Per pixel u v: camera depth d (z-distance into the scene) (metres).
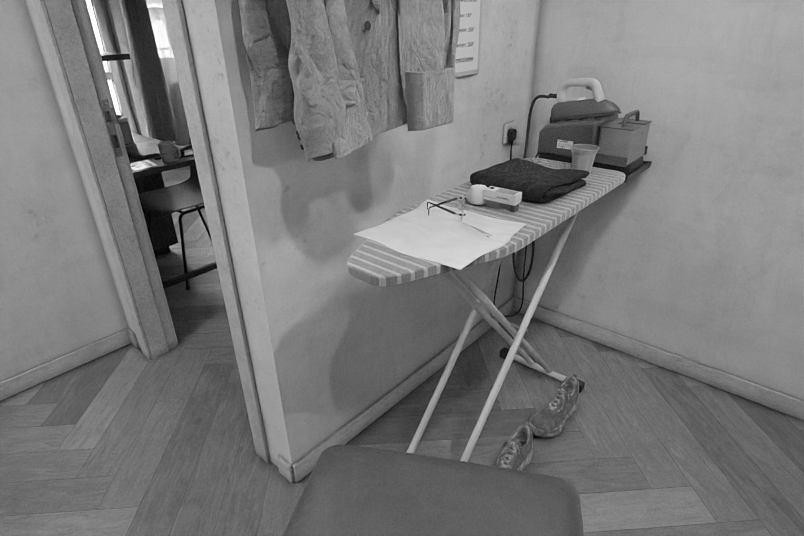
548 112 2.126
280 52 1.091
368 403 1.880
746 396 1.984
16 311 2.035
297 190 1.343
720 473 1.676
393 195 1.648
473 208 1.425
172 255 3.330
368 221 1.592
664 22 1.737
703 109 1.751
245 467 1.741
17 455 1.812
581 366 2.197
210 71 1.144
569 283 2.349
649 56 1.804
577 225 2.220
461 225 1.311
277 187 1.292
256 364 1.551
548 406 1.869
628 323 2.222
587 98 1.999
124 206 2.027
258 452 1.775
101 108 1.877
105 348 2.339
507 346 2.340
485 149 1.993
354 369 1.755
